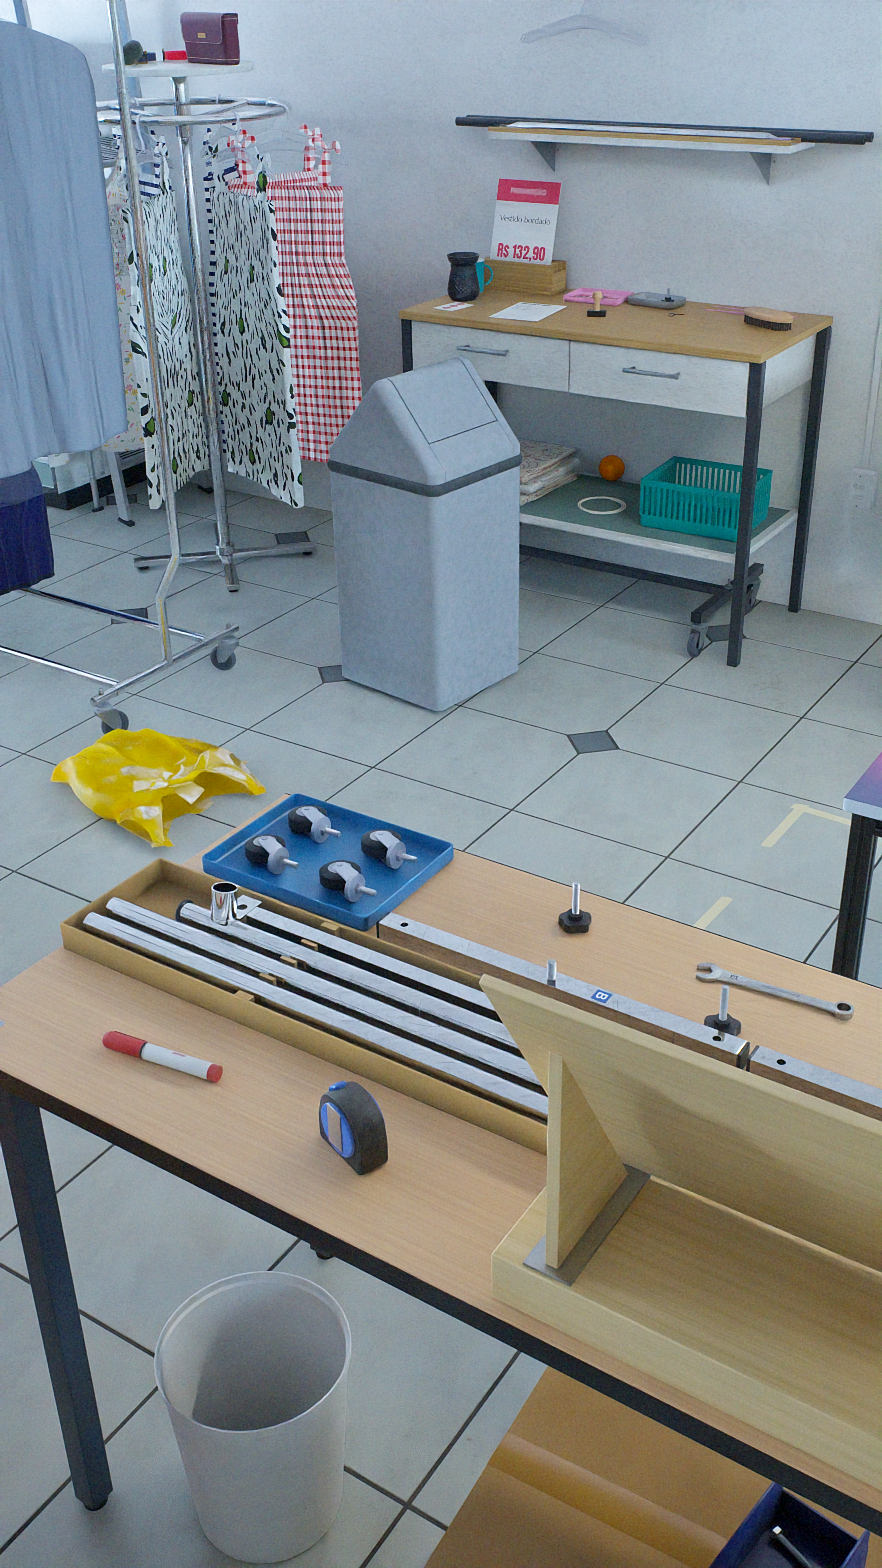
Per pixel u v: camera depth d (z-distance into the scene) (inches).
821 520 171.39
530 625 174.55
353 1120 53.08
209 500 216.29
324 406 180.90
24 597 184.84
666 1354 45.36
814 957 116.62
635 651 167.61
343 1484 77.46
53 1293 68.53
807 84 152.58
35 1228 66.43
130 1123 56.56
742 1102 39.59
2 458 144.48
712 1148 44.54
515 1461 65.06
